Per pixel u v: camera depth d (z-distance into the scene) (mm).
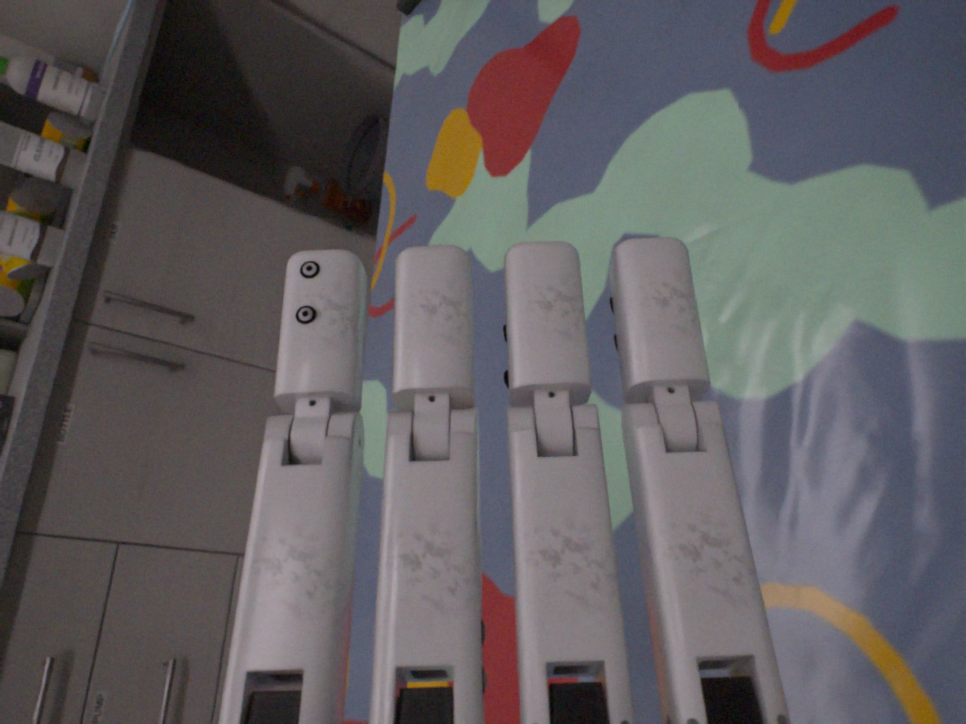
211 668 1185
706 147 296
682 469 107
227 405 1298
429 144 505
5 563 1004
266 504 106
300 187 2153
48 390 1085
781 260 254
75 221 1161
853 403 221
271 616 97
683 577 98
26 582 1047
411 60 570
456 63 503
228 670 94
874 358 219
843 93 250
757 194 269
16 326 1398
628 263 125
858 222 234
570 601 97
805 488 226
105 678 1085
